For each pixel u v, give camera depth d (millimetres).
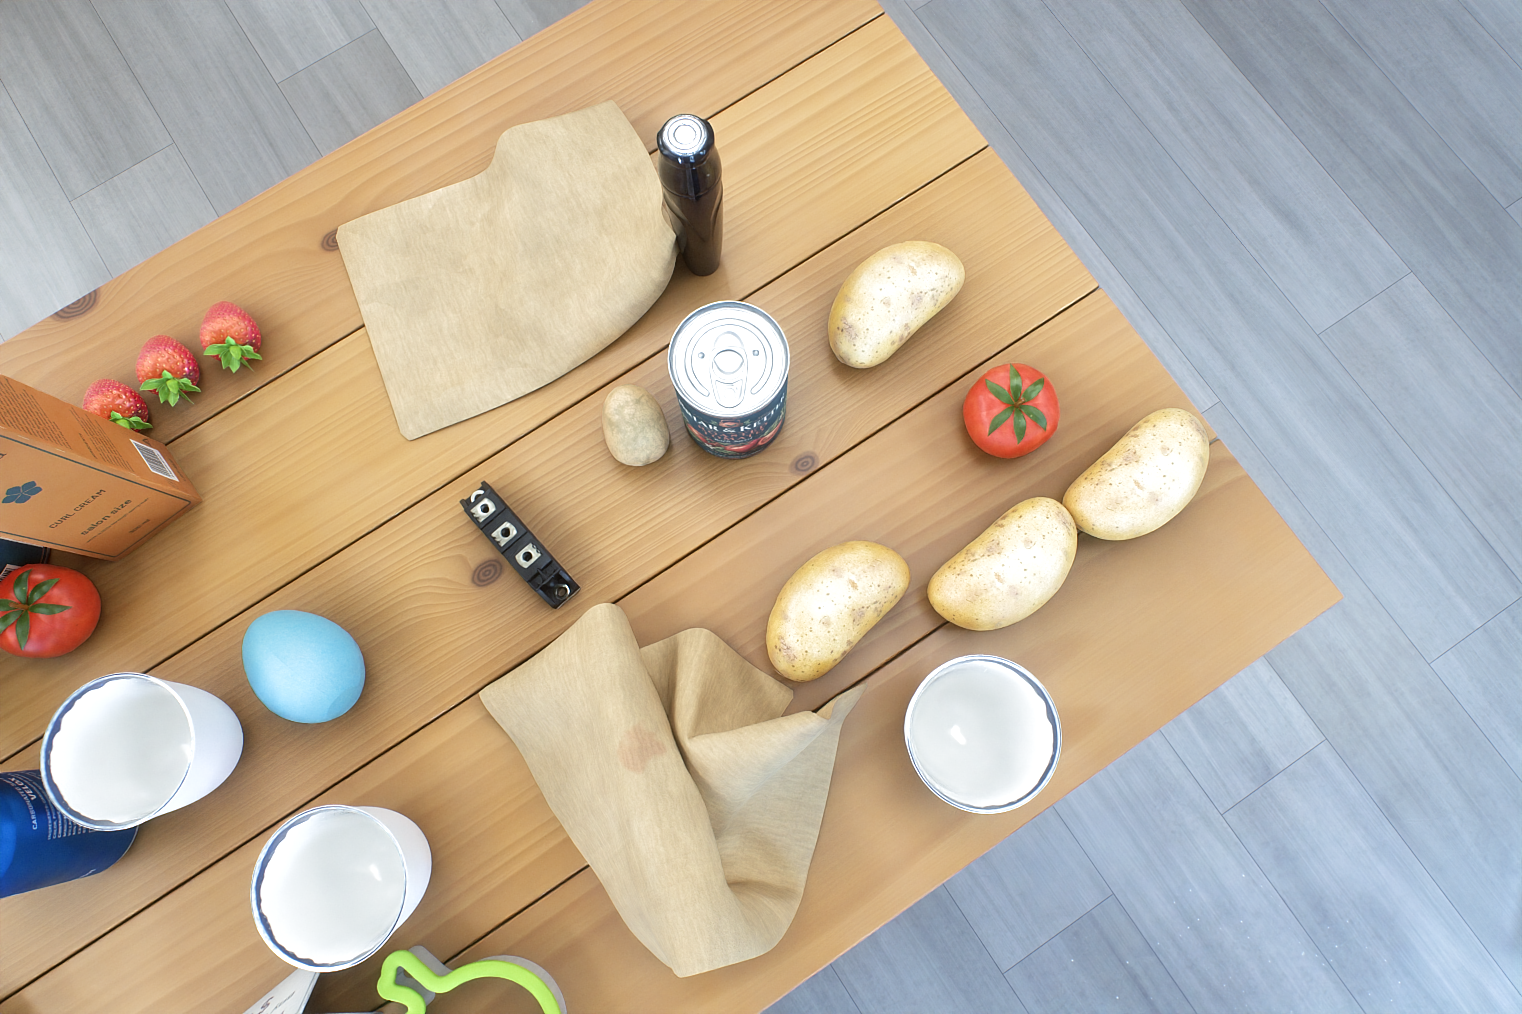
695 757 543
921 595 620
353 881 577
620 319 637
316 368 654
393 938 584
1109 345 650
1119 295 1473
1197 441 590
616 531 630
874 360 619
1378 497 1408
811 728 530
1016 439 599
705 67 695
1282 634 612
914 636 615
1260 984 1284
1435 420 1429
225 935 585
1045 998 1284
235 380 653
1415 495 1408
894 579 581
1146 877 1312
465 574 626
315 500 637
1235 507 628
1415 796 1328
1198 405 1438
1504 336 1453
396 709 610
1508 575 1384
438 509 635
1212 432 638
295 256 670
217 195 1524
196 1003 578
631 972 579
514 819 596
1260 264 1480
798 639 569
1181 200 1502
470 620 620
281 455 643
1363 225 1490
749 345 550
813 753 595
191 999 579
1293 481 1414
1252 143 1519
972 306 657
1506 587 1381
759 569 624
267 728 609
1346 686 1357
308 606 623
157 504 606
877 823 593
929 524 629
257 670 562
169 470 621
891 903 584
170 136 1545
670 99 690
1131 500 582
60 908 590
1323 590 617
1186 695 606
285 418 648
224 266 670
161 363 622
